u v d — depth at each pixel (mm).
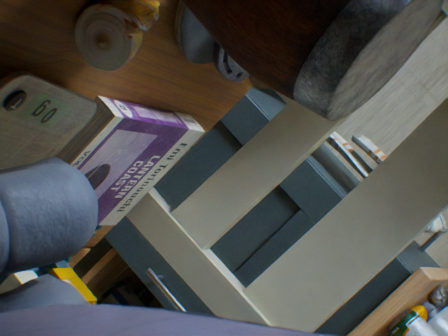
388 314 2163
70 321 56
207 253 1226
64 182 127
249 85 1183
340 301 1193
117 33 812
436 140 1180
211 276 1213
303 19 708
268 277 1214
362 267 1193
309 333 54
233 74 1046
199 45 979
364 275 1192
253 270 2264
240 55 750
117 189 1078
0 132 839
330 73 714
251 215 2282
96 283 2439
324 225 1209
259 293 1213
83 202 128
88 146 954
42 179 126
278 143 1218
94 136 951
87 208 128
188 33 949
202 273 1215
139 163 1066
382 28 702
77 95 881
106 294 2510
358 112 2747
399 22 720
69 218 126
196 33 959
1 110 814
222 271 1218
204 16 760
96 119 951
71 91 872
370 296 2192
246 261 2271
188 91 1081
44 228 125
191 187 2324
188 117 1115
